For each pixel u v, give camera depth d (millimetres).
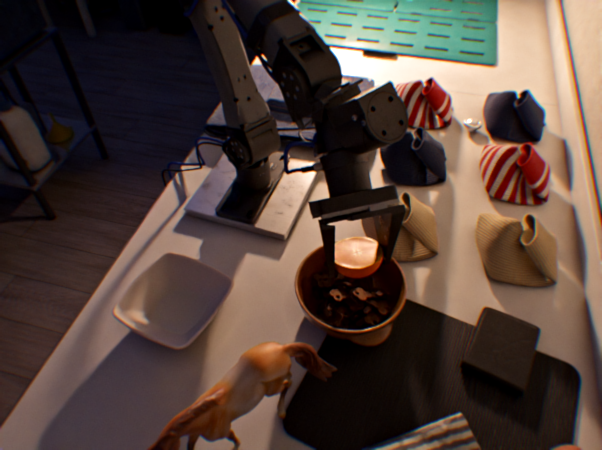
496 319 684
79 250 1974
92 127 2219
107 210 2130
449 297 730
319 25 1340
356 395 625
